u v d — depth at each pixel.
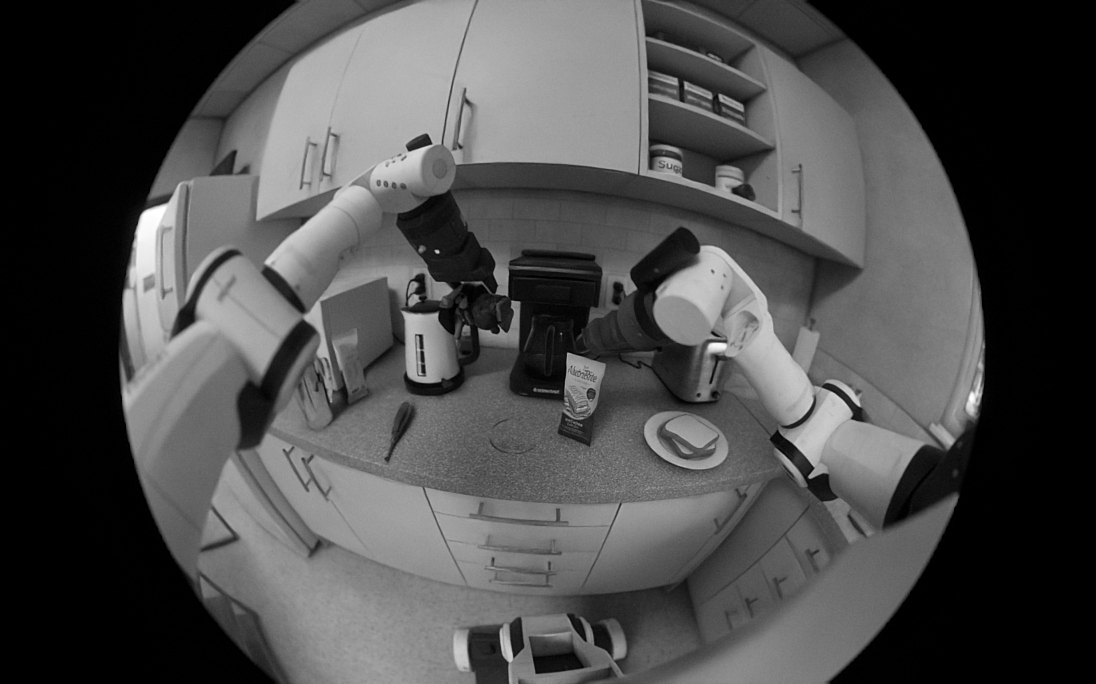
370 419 0.554
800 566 0.319
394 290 0.925
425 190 0.255
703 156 0.707
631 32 0.329
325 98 0.353
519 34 0.344
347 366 0.558
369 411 0.580
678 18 0.297
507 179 0.672
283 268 0.145
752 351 0.250
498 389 0.746
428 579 0.851
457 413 0.627
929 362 0.219
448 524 0.564
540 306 0.806
